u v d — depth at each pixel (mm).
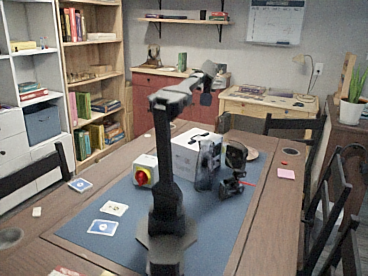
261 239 910
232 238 910
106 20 2992
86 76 2756
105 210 1017
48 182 2400
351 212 2016
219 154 1348
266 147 1588
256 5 2739
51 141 2377
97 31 3088
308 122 1850
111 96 3302
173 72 2920
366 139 1821
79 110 2780
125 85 3378
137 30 3402
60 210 1008
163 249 782
